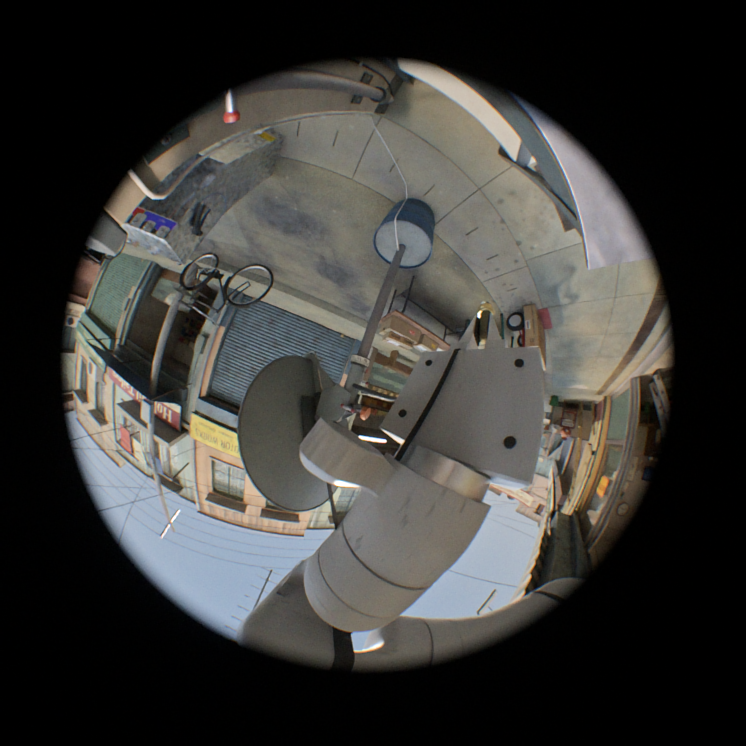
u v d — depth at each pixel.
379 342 3.123
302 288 2.044
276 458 0.362
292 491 0.362
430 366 0.118
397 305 1.780
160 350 1.178
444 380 0.093
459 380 0.090
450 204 0.482
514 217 0.352
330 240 1.029
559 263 0.365
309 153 0.314
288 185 0.517
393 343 1.288
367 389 0.442
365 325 2.592
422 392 0.105
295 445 0.429
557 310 0.633
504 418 0.055
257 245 1.166
